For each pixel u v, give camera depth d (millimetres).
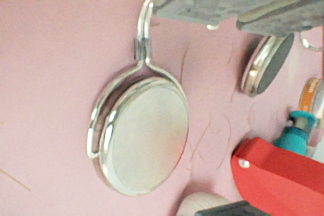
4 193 98
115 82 117
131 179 127
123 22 121
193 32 160
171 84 135
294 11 61
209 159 207
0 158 95
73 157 117
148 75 140
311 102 342
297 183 195
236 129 231
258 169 213
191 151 186
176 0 54
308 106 344
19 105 96
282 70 284
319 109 336
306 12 59
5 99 92
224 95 203
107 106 116
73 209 123
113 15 117
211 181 217
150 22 133
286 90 307
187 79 165
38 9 94
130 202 150
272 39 178
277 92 287
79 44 108
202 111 185
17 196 102
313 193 191
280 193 213
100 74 118
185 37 156
